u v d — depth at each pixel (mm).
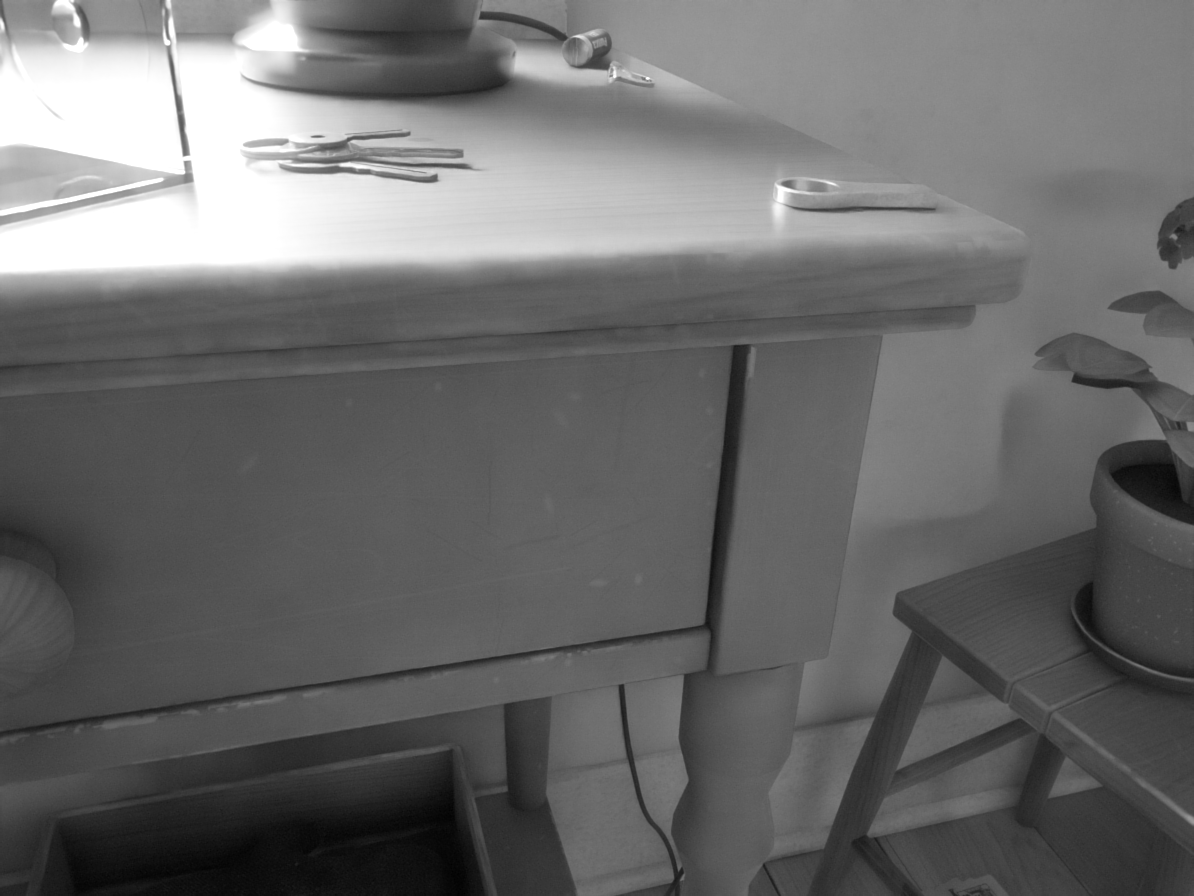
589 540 329
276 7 447
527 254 253
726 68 734
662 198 306
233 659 310
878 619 1026
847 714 1075
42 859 717
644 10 700
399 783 831
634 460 321
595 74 526
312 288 238
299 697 323
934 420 933
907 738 889
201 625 302
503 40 477
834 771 1083
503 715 940
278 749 884
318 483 293
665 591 347
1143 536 706
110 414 267
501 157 344
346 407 285
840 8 739
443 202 289
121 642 297
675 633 358
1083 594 830
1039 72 808
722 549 346
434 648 330
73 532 278
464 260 248
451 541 314
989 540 1022
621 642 353
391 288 244
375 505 301
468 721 931
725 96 743
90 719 308
